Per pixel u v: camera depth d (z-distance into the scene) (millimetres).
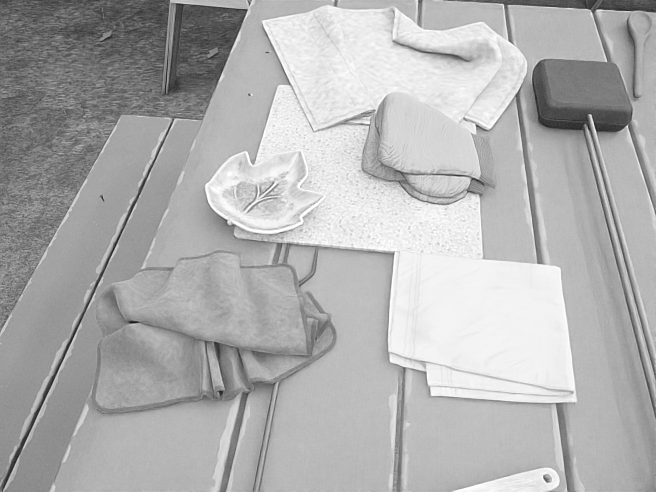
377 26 885
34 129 1881
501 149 715
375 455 478
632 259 606
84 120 1907
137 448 483
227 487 464
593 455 477
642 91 789
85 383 843
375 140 675
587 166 696
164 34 2241
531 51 853
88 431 492
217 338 507
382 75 804
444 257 594
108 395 507
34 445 786
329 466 472
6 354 875
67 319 914
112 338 524
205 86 2025
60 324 908
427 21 906
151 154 1159
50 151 1813
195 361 519
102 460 477
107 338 528
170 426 495
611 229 614
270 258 610
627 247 616
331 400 509
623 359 532
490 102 761
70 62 2124
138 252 998
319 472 469
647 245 618
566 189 672
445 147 658
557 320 543
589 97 716
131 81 2047
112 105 1957
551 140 726
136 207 1066
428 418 497
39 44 2201
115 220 1046
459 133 673
